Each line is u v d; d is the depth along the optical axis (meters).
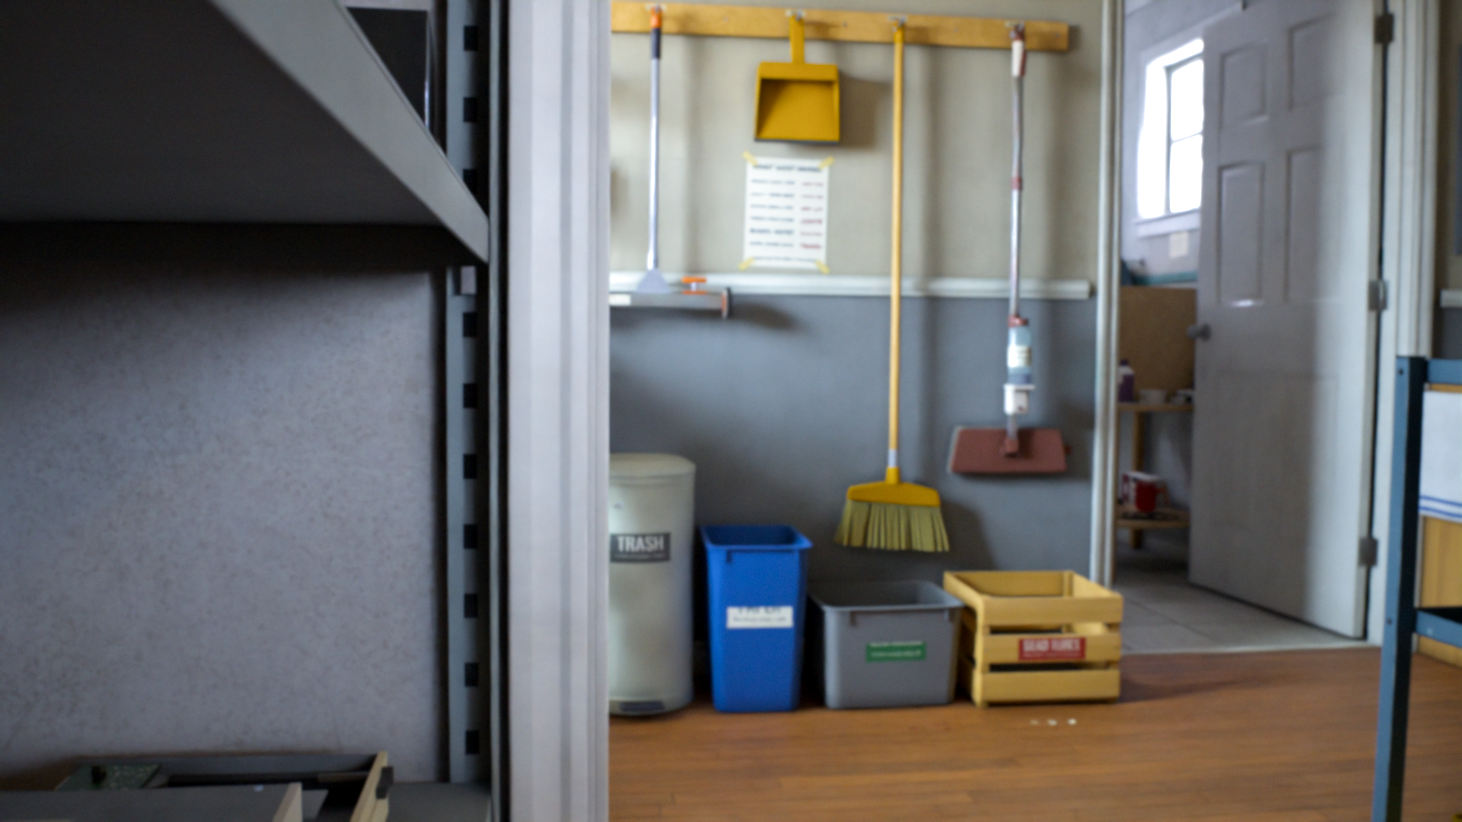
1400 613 1.542
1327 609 3.658
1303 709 2.866
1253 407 4.032
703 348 3.125
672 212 3.096
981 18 3.149
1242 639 3.570
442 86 0.857
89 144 0.486
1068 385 3.254
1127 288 4.626
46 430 0.836
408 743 0.880
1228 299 4.176
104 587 0.847
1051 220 3.222
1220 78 4.198
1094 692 2.900
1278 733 2.686
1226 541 4.178
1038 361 3.239
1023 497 3.256
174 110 0.415
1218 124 4.210
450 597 0.855
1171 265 4.965
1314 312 3.719
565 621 0.879
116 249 0.810
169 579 0.852
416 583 0.874
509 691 0.871
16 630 0.841
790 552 2.804
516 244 0.853
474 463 0.852
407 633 0.876
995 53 3.177
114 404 0.841
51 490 0.839
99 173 0.571
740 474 3.156
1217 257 4.231
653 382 3.114
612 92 3.059
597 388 0.928
